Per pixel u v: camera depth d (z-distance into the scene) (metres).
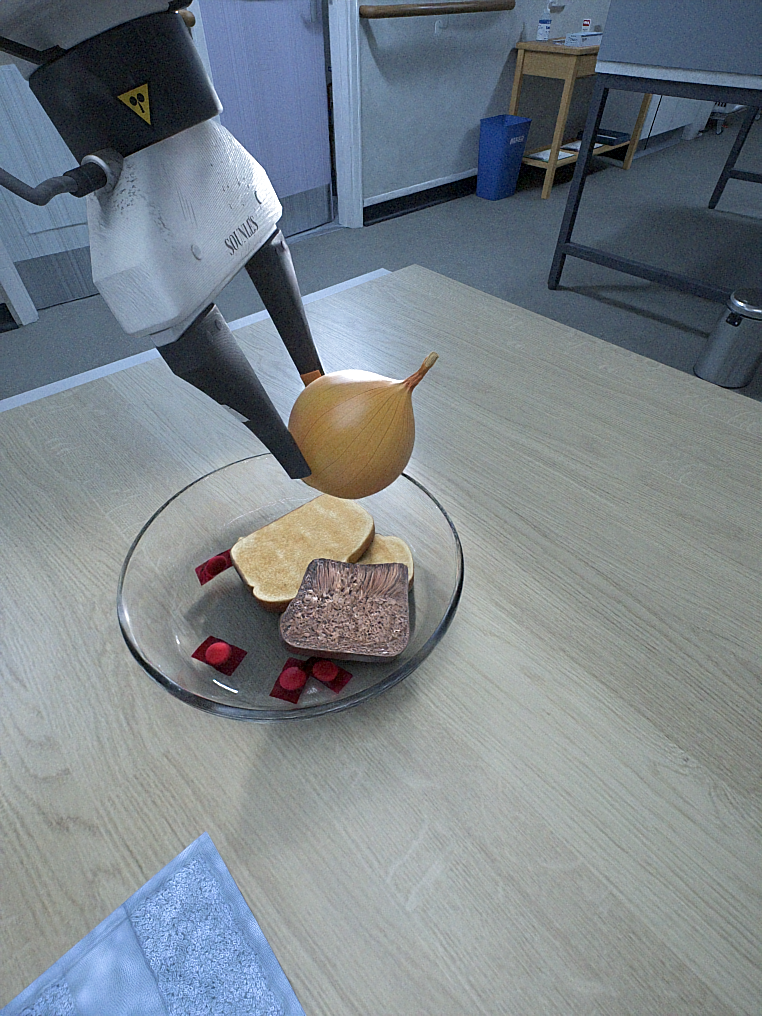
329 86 3.287
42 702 0.370
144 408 0.616
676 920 0.292
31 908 0.292
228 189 0.243
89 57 0.182
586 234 3.222
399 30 2.816
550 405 0.633
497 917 0.291
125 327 0.201
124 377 0.661
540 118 3.906
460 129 3.438
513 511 0.507
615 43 1.998
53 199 2.233
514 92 3.511
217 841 0.313
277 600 0.389
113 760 0.344
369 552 0.441
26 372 2.053
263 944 0.278
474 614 0.425
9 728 0.358
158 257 0.190
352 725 0.361
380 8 2.600
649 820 0.325
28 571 0.449
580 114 4.200
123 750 0.348
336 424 0.276
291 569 0.409
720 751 0.354
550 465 0.556
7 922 0.288
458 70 3.197
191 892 0.293
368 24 2.688
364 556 0.438
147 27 0.186
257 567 0.413
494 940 0.284
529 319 0.789
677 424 0.609
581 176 2.309
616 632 0.415
